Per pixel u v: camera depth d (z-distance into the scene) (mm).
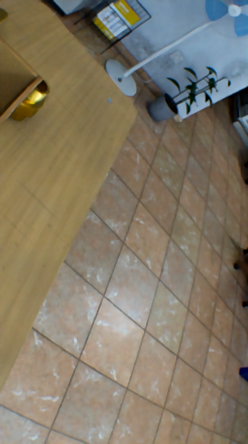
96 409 1262
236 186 3472
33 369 1130
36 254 307
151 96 2591
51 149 365
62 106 402
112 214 1758
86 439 1161
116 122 480
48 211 335
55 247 327
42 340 1207
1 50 177
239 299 2666
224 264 2619
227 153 3609
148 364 1593
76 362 1285
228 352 2265
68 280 1404
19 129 338
